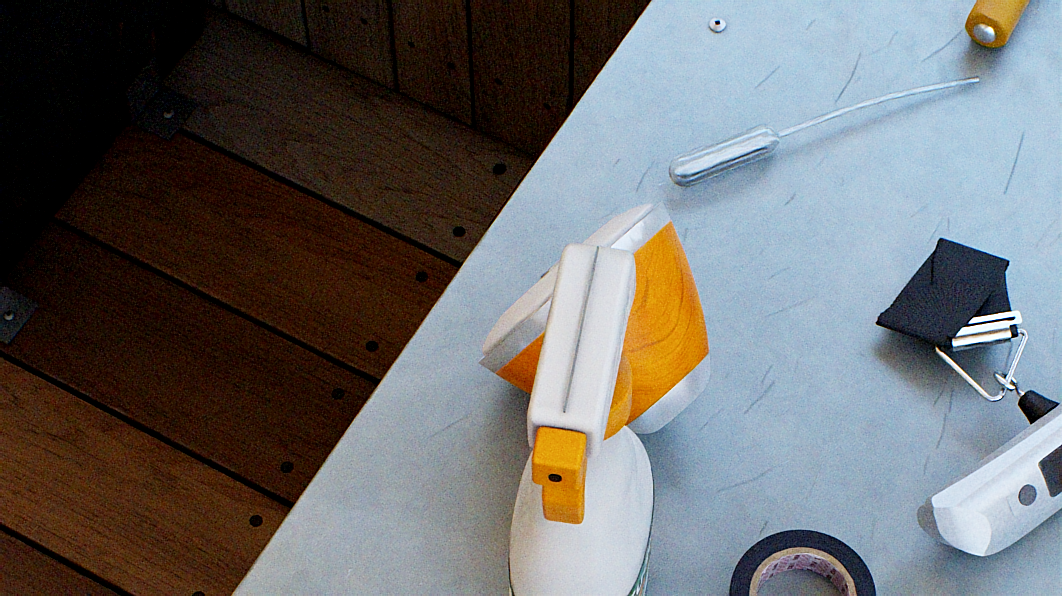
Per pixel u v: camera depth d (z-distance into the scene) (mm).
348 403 2158
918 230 1079
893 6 1134
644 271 958
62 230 2228
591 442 780
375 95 2306
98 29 2141
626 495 883
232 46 2327
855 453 1028
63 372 2162
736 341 1050
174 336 2182
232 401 2155
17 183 2139
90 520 2099
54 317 2187
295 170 2265
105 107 2223
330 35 2273
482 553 1002
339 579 994
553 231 1072
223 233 2233
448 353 1043
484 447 1023
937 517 982
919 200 1086
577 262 802
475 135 2289
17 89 2062
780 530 1011
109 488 2113
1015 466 988
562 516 826
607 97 1105
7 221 2155
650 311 961
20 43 2030
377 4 2190
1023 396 1016
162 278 2209
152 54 2258
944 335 1034
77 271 2209
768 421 1033
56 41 2084
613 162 1089
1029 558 1009
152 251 2222
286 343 2183
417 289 2213
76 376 2161
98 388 2156
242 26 2338
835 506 1017
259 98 2301
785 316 1057
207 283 2208
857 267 1069
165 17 2246
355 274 2217
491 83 2206
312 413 2152
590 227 1073
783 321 1055
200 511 2106
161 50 2270
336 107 2299
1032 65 1122
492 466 1019
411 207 2251
